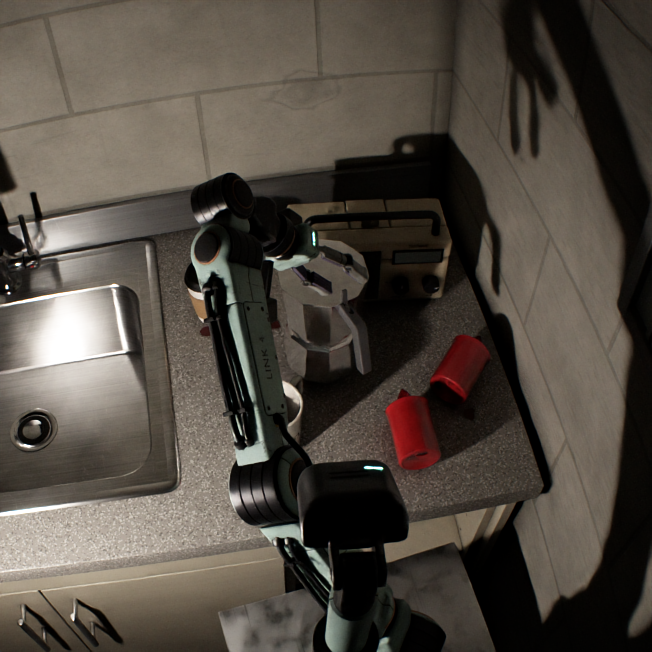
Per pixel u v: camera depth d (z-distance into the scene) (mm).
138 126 1256
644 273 709
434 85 1221
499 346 1274
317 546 498
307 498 505
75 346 1509
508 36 922
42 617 1424
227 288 722
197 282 1237
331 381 1221
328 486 505
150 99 1212
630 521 849
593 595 980
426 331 1270
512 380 1236
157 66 1159
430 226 1204
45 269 1438
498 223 1166
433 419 1183
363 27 1119
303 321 1111
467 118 1189
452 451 1151
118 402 1474
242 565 1304
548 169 928
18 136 1241
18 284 1417
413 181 1393
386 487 495
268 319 748
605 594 937
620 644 886
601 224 812
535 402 1144
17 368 1540
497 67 999
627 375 818
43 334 1474
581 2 680
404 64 1183
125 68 1155
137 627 1516
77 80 1163
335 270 1094
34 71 1137
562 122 844
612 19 628
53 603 1368
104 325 1473
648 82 605
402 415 1124
